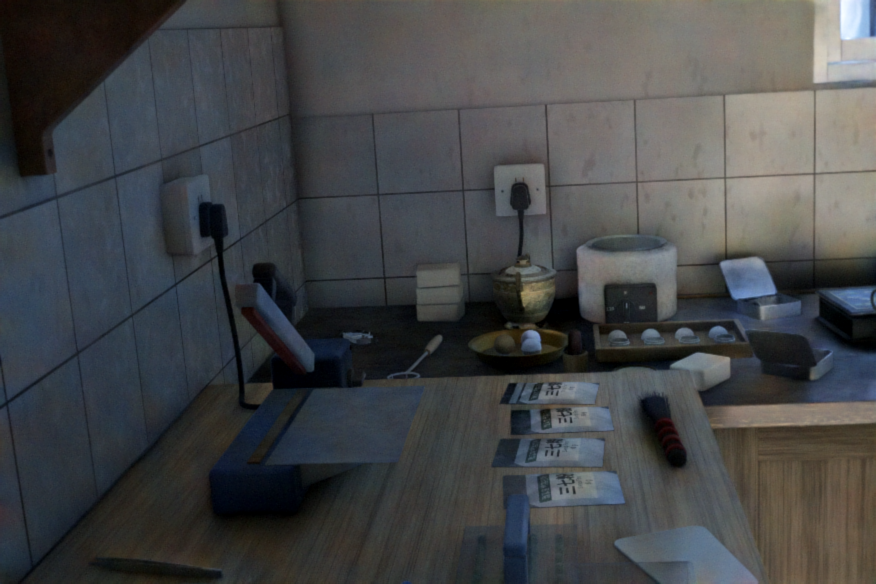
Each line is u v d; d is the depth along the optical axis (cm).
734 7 194.0
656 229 202.9
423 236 207.2
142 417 127.5
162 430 133.6
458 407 135.7
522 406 134.6
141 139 130.6
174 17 145.6
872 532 151.6
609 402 134.0
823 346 167.8
